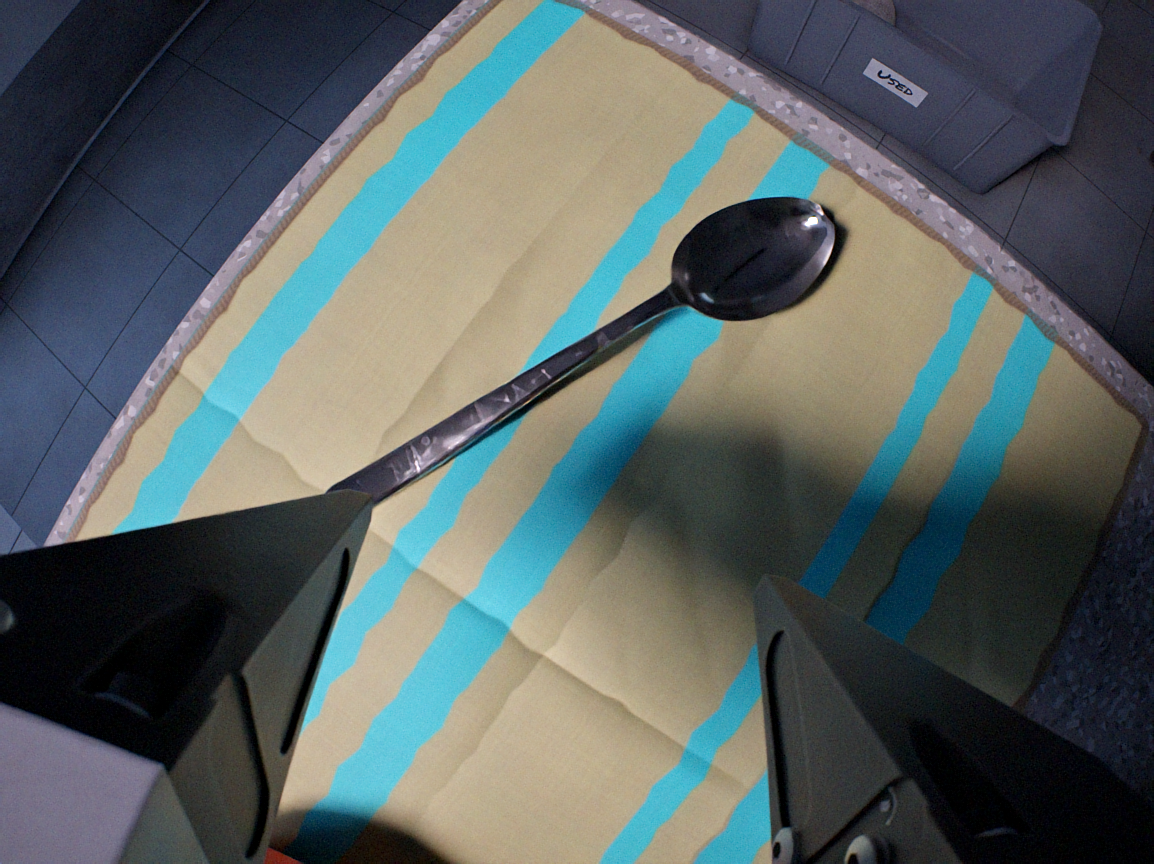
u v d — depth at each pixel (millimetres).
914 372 172
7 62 881
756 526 165
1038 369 174
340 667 158
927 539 166
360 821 152
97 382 1077
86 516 160
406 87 180
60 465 1053
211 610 61
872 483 168
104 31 1006
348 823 152
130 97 1163
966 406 171
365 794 153
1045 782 58
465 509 164
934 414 171
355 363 168
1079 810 54
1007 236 1169
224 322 169
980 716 72
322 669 157
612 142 178
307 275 171
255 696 58
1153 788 158
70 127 1062
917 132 1129
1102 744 159
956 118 1033
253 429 165
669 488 166
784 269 171
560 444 167
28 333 1086
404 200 175
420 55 183
